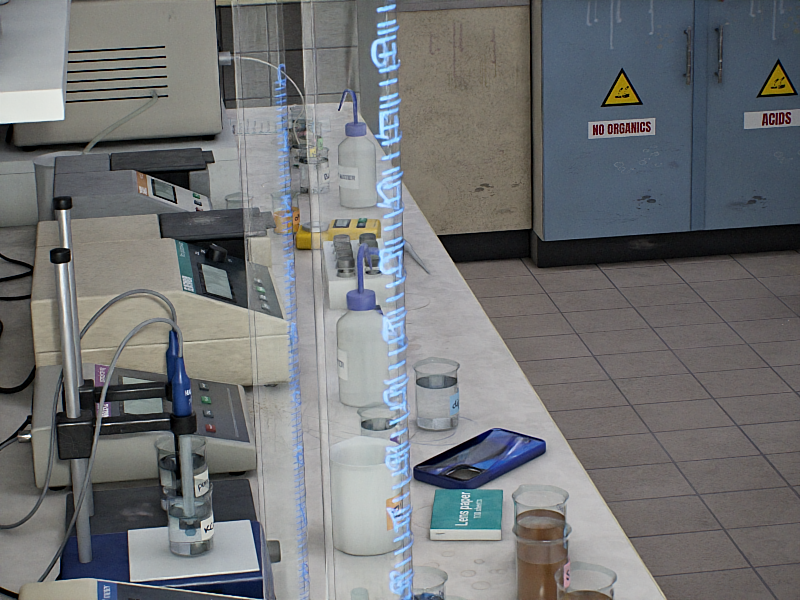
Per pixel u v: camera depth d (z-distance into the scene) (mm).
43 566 1923
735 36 5761
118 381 2212
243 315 2341
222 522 1883
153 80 3148
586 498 2043
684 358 5146
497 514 1979
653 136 5813
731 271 5869
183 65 3148
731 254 6039
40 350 2316
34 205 3128
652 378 5008
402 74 5789
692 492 4312
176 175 2843
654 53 5739
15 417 2316
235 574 1780
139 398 1963
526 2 5777
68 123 3148
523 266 5980
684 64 5762
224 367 2356
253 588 1781
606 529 1968
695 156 5846
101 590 1695
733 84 5803
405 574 302
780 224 5954
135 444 2087
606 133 5788
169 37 3132
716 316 5470
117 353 1731
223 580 1775
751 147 5868
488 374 2411
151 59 3138
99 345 2325
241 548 1825
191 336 2339
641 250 5992
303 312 2667
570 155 5792
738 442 4582
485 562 1903
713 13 5730
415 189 5898
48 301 2301
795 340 5257
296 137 3257
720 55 5725
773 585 3867
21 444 2233
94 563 1808
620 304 5596
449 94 5828
